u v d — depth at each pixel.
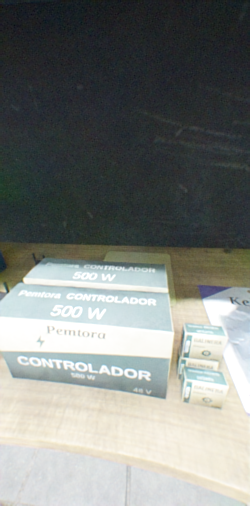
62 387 0.253
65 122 0.506
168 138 0.488
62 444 0.211
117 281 0.260
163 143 0.495
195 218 0.569
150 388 0.232
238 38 0.408
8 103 0.509
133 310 0.212
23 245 0.640
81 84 0.468
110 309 0.215
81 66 0.454
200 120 0.465
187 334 0.216
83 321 0.202
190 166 0.509
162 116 0.471
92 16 0.422
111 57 0.441
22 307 0.225
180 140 0.487
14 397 0.248
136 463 0.203
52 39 0.445
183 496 0.331
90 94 0.473
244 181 0.509
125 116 0.481
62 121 0.506
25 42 0.455
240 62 0.420
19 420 0.229
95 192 0.577
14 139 0.544
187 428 0.215
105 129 0.499
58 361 0.236
